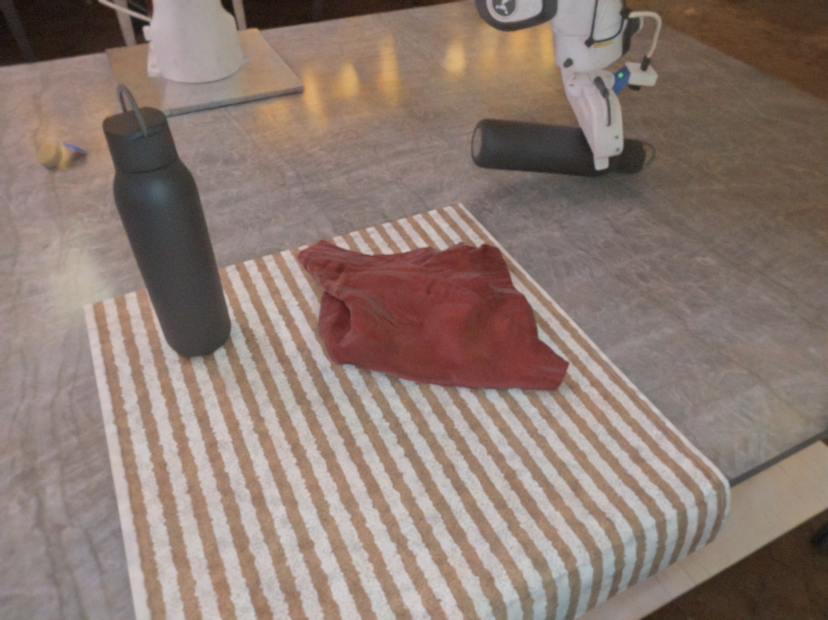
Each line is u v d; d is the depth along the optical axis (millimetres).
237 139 1002
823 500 1260
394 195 899
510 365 648
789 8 4083
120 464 567
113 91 1112
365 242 811
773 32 3767
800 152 1017
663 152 1007
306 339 684
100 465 570
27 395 625
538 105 1116
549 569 506
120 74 1137
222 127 1029
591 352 681
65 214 845
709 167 976
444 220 850
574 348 685
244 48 1238
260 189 901
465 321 670
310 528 527
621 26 766
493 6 780
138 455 574
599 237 838
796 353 693
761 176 961
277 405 619
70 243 800
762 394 650
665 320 726
